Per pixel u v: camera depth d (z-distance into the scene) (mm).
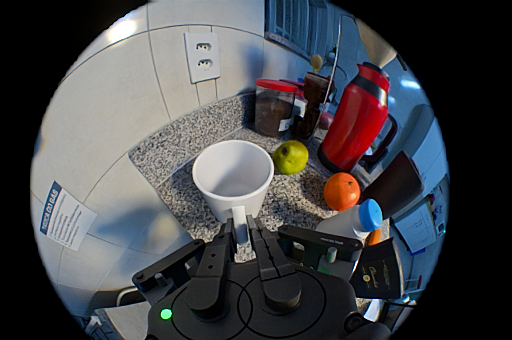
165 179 237
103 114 75
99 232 141
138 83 92
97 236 136
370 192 174
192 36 76
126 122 119
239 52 164
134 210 222
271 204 207
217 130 279
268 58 226
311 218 190
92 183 106
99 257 143
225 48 138
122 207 188
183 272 60
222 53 146
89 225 112
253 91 301
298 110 305
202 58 129
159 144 183
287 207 203
